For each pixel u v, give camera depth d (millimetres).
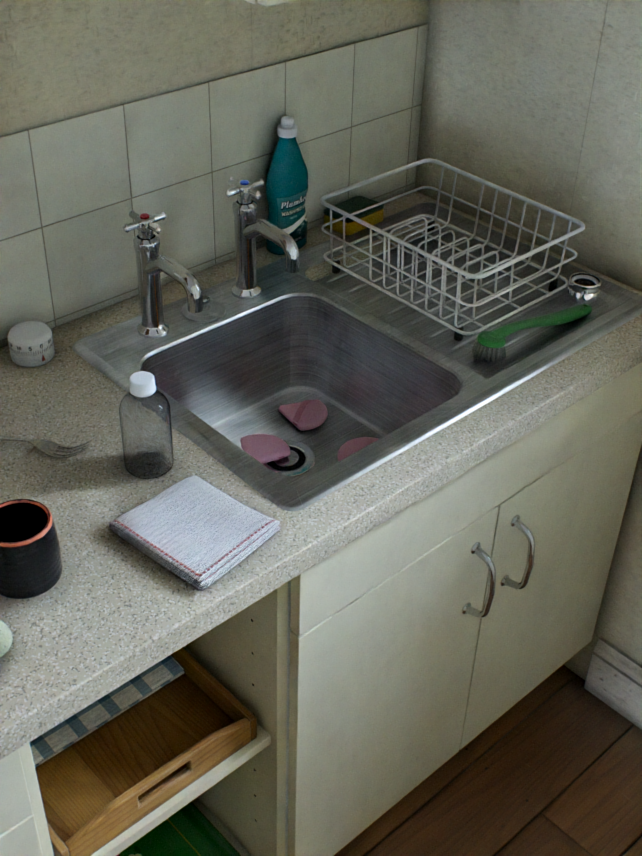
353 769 1668
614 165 1705
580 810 2000
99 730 1496
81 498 1304
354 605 1433
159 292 1567
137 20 1482
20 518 1179
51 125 1459
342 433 1705
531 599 1846
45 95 1439
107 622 1143
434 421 1443
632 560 2013
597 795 2027
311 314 1731
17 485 1321
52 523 1142
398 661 1602
